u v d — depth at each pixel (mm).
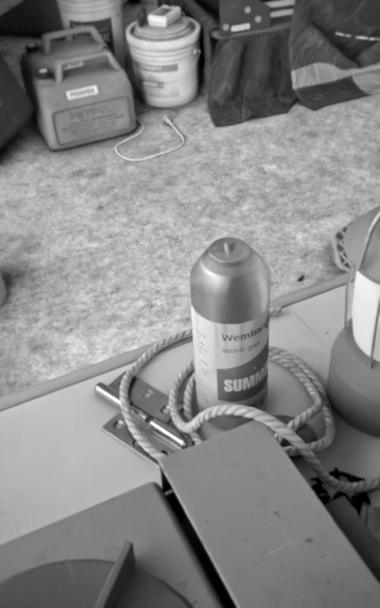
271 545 489
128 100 2829
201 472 536
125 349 1988
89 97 2768
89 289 2193
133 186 2627
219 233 2379
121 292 2174
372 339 608
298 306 814
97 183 2656
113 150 2837
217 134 2892
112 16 3224
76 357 1974
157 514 532
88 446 680
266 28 2925
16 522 622
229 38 2907
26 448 682
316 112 2992
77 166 2757
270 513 507
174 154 2789
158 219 2458
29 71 2950
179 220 2447
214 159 2744
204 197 2548
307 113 2990
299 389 720
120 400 696
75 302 2150
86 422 702
